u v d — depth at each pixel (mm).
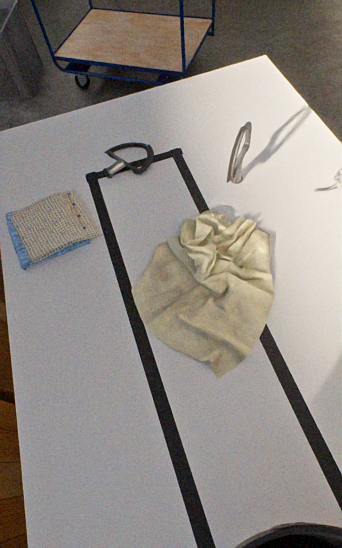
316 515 502
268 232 745
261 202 785
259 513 509
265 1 2703
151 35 2196
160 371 623
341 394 577
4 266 765
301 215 758
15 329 689
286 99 947
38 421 600
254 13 2639
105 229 788
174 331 654
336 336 624
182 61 1911
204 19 2228
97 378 627
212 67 2367
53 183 874
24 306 712
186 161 869
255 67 1028
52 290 724
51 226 776
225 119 931
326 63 2269
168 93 1008
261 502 515
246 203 788
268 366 610
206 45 2500
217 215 766
